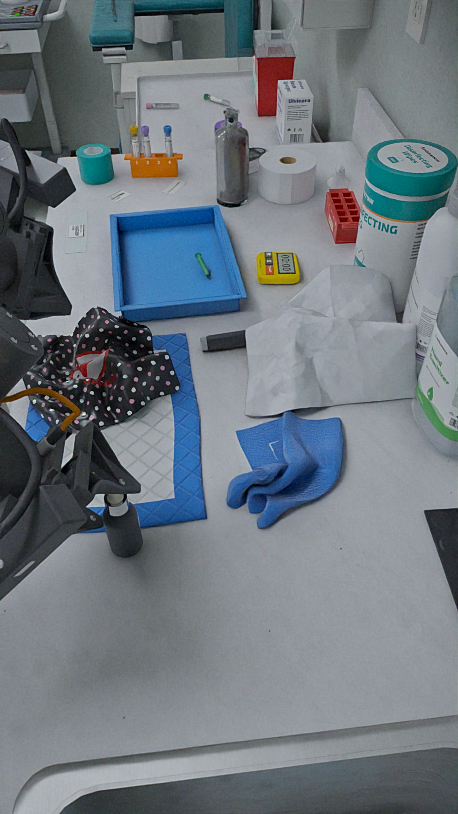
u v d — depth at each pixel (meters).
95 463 0.517
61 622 0.551
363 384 0.726
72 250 0.975
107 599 0.565
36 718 0.495
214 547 0.602
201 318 0.852
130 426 0.712
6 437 0.454
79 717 0.495
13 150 0.536
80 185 1.127
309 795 0.523
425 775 0.519
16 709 0.500
